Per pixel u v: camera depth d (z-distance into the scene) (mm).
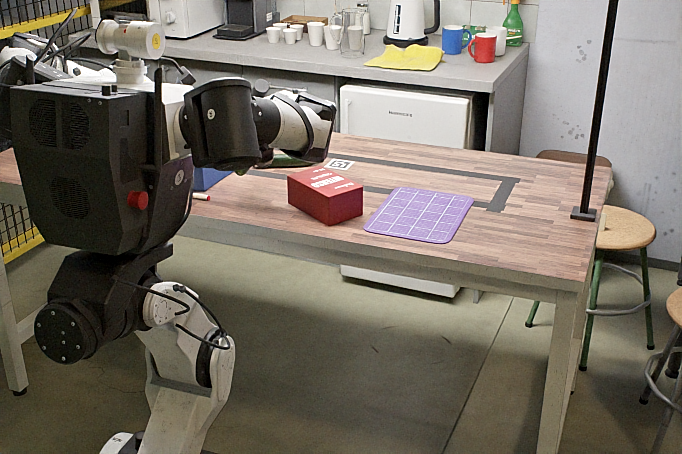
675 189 3304
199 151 1454
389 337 2996
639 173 3334
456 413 2605
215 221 2081
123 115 1378
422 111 2900
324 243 1987
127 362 2858
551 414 1964
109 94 1361
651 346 2912
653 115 3221
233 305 3200
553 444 1997
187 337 1808
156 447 1874
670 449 2454
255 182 2287
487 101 3121
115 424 2560
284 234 2020
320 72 3023
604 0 3121
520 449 2454
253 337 2998
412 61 2957
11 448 2462
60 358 1465
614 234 2723
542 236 1981
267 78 3168
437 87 2971
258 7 3368
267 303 3213
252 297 3254
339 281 3369
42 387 2731
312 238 1994
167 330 1725
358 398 2675
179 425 1884
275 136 1520
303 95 1659
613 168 3368
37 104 1456
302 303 3212
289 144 1571
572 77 3284
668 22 3065
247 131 1433
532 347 2937
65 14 3434
